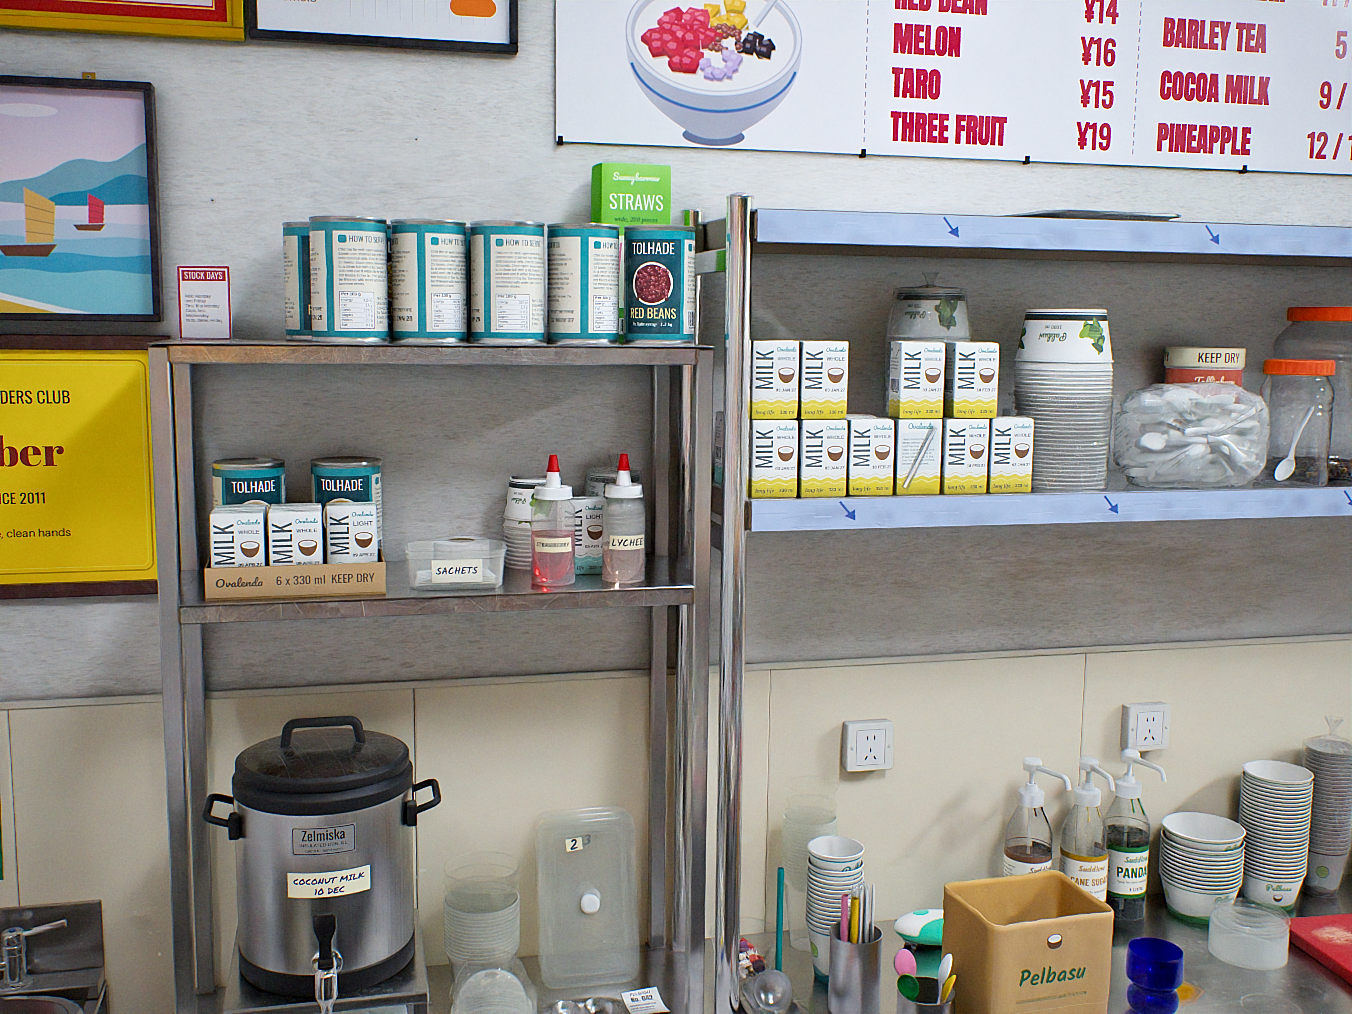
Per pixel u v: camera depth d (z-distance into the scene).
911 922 2.289
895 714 2.376
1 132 1.911
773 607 2.302
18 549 2.000
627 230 1.913
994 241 1.963
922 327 2.069
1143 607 2.472
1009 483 2.050
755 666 2.297
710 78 2.146
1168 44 2.323
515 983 1.982
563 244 1.877
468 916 2.092
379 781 1.827
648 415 2.205
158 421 1.746
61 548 2.014
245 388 2.052
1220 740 2.542
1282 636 2.543
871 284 2.265
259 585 1.824
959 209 2.283
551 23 2.085
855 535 2.319
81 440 2.000
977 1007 1.966
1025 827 2.423
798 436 1.976
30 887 2.070
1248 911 2.292
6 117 1.910
